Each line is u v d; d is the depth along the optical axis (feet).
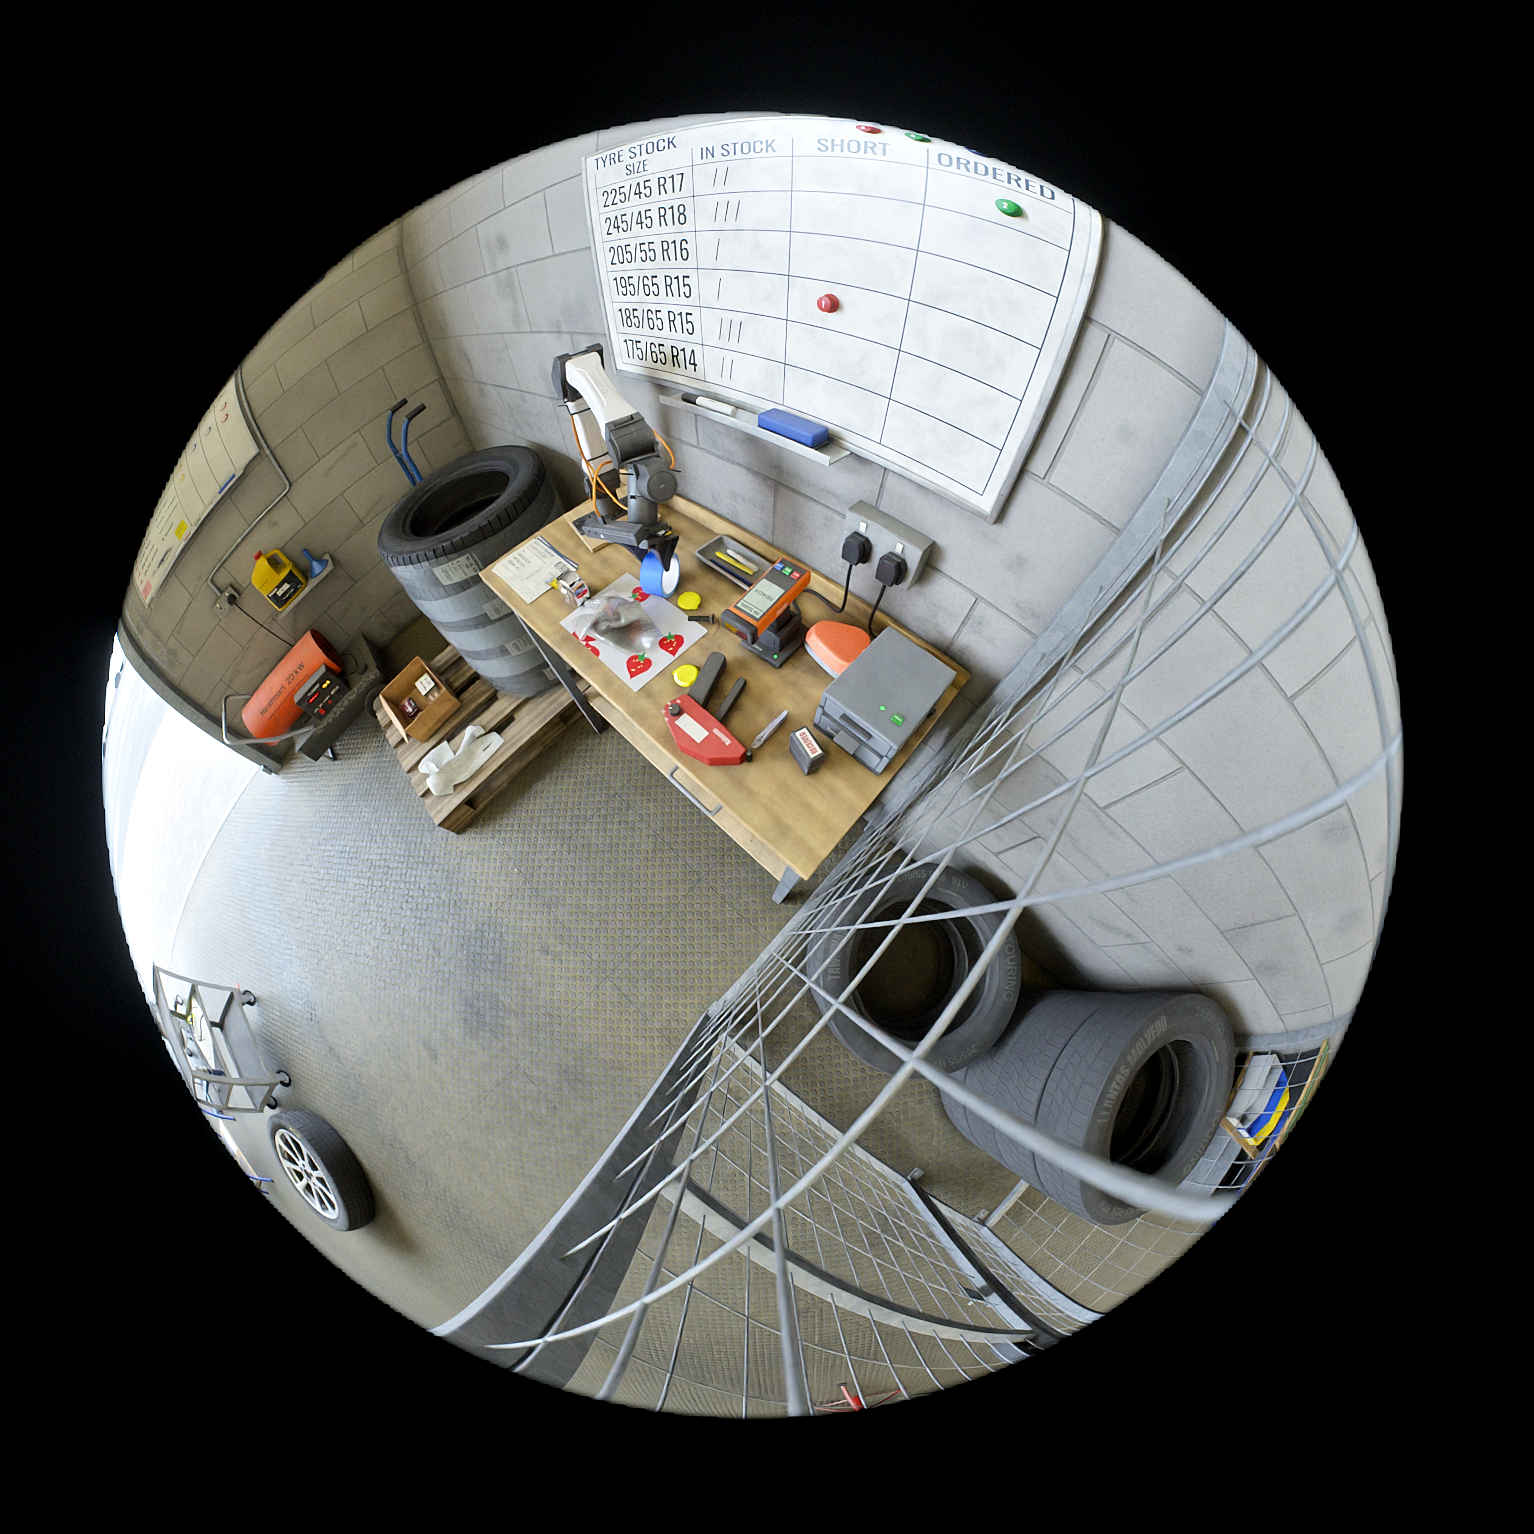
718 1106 4.070
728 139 0.552
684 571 3.058
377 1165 3.258
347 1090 3.695
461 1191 3.348
